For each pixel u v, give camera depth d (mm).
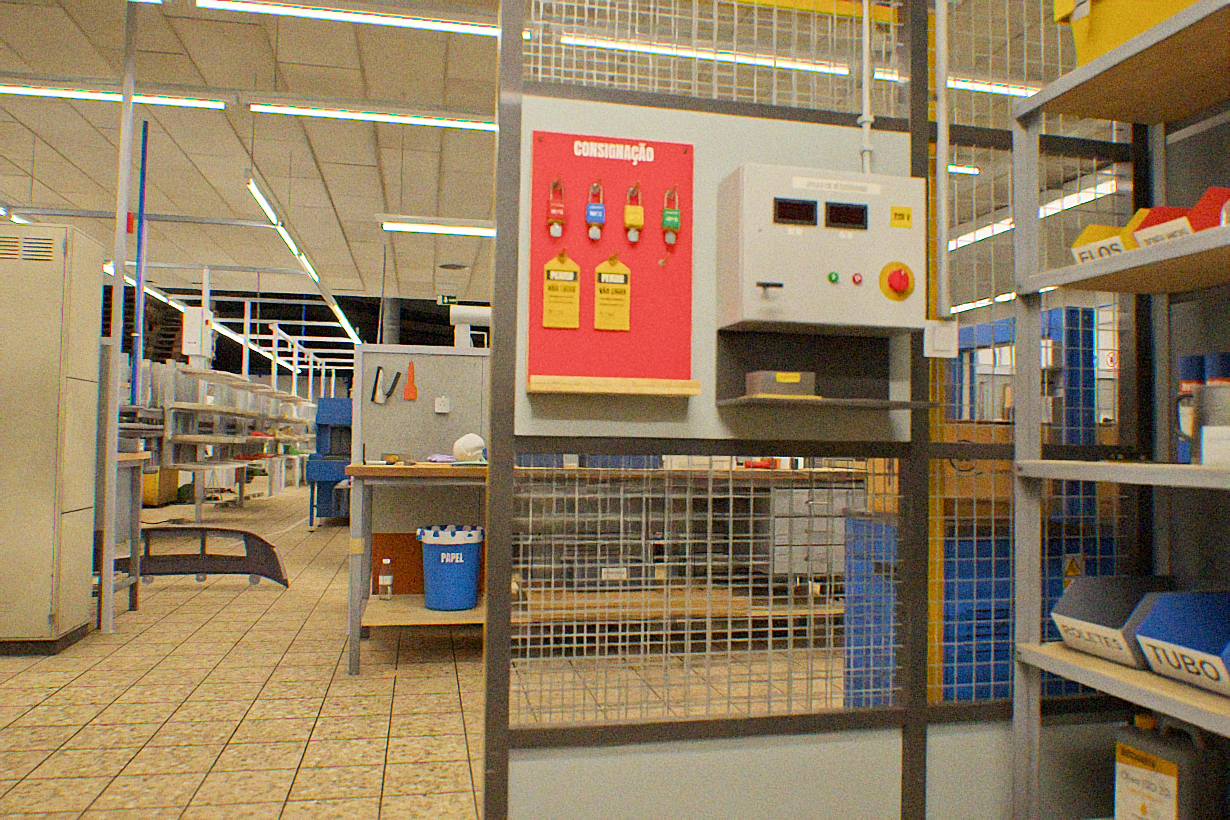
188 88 4875
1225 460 1521
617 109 1977
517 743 1892
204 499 13127
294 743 2847
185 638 4281
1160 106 2032
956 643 2134
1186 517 2132
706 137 2018
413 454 4574
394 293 16659
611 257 1935
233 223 7770
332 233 11807
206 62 6393
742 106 2050
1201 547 2087
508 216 1918
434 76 6623
